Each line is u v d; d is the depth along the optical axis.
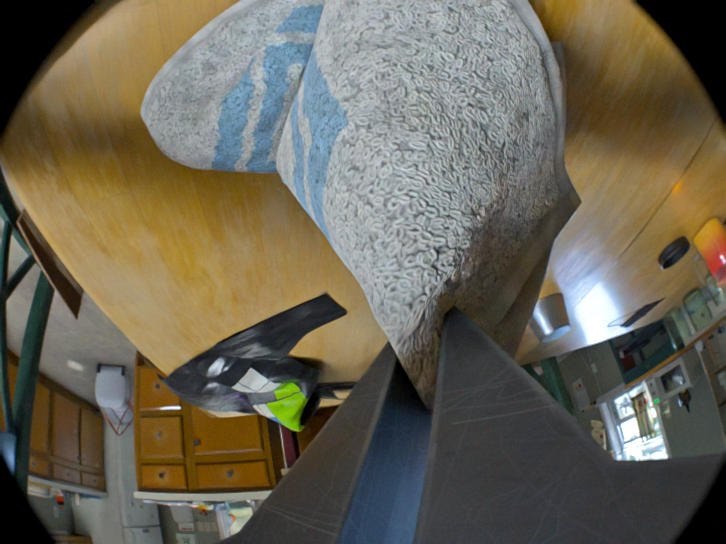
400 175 0.053
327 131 0.064
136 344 0.357
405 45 0.053
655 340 2.525
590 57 0.159
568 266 0.400
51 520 1.666
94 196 0.179
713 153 0.240
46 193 0.159
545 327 0.456
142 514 2.490
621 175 0.266
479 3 0.052
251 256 0.274
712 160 0.251
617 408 3.095
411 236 0.053
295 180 0.104
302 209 0.244
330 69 0.063
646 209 0.323
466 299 0.066
